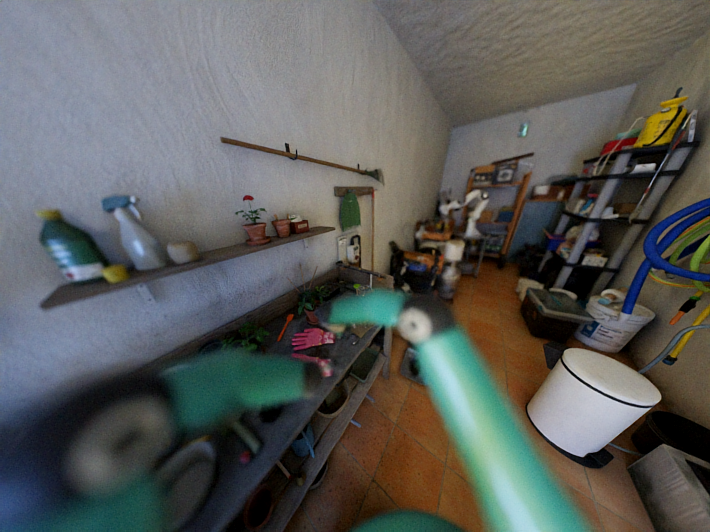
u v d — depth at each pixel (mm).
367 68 1225
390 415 1202
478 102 2531
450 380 210
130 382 128
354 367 1253
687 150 1334
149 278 486
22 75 367
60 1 380
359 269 1194
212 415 165
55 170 423
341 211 1281
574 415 889
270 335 895
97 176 474
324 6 884
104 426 104
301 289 1126
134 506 105
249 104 728
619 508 772
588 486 844
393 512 325
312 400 592
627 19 1289
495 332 1838
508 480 168
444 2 1149
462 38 1431
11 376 427
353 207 1404
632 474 847
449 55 1609
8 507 79
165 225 604
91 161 462
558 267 2261
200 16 561
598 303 1531
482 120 3215
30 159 395
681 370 1106
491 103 2580
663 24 1330
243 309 894
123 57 465
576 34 1421
